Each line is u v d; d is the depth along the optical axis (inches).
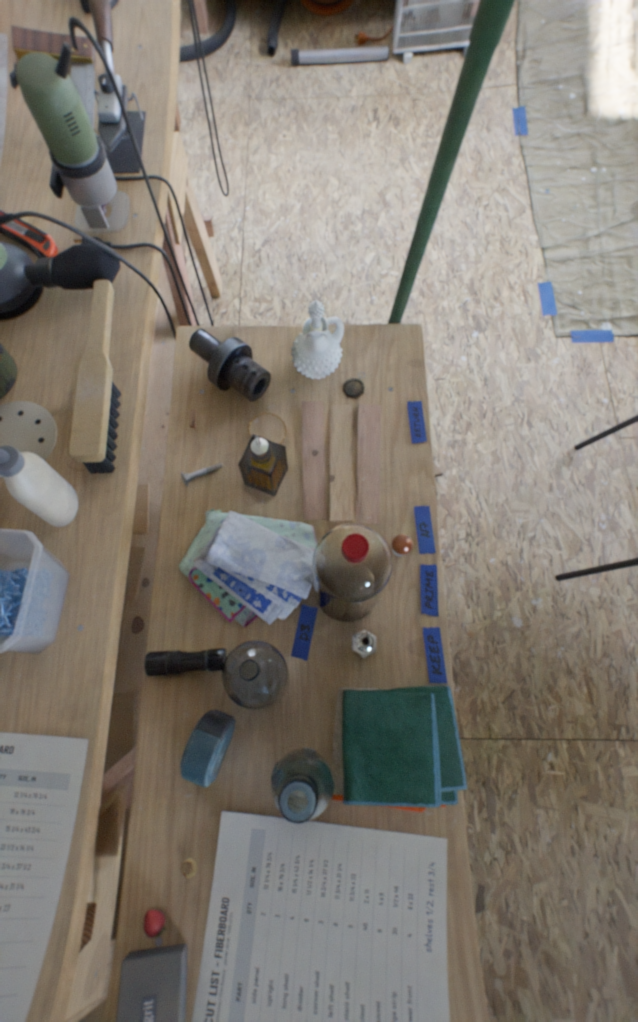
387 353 35.93
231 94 90.10
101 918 32.50
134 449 31.75
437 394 70.96
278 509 32.51
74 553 29.43
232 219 81.52
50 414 32.22
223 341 36.55
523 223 79.88
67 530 29.87
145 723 28.75
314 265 78.35
